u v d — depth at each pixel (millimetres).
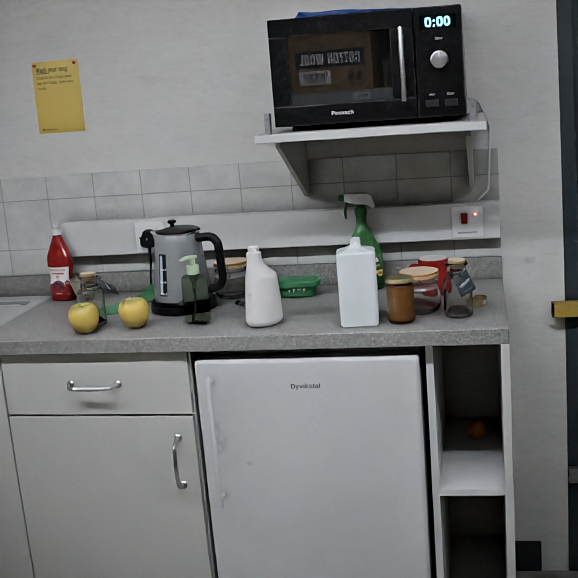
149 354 2274
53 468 2385
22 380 2348
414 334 2129
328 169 2606
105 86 2673
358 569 2289
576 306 2522
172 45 2617
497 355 2639
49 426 2362
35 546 2444
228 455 2284
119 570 2414
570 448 2654
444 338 2120
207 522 2361
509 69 2478
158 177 2694
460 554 2656
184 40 2608
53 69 2688
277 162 2627
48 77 2695
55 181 2750
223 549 2340
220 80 2614
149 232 2650
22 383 2350
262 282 2233
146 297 2668
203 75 2619
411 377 2166
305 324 2257
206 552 2359
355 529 2268
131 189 2715
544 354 2616
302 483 2266
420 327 2153
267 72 2587
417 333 2128
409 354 2168
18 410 2368
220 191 2671
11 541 2454
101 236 2712
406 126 2148
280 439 2253
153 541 2379
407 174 2572
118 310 2332
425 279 2238
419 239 2558
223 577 2357
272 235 2625
